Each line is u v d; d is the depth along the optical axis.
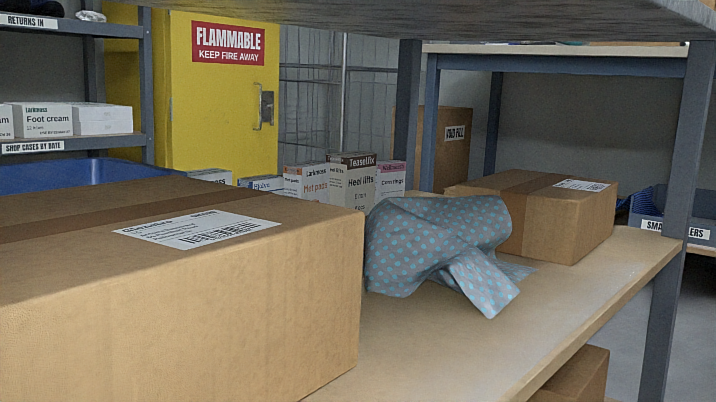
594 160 3.046
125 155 2.700
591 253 1.025
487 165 3.284
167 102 2.486
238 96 2.739
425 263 0.812
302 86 3.745
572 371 1.096
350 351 0.576
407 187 1.498
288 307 0.491
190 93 2.534
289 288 0.488
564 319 0.734
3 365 0.313
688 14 0.775
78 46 2.621
